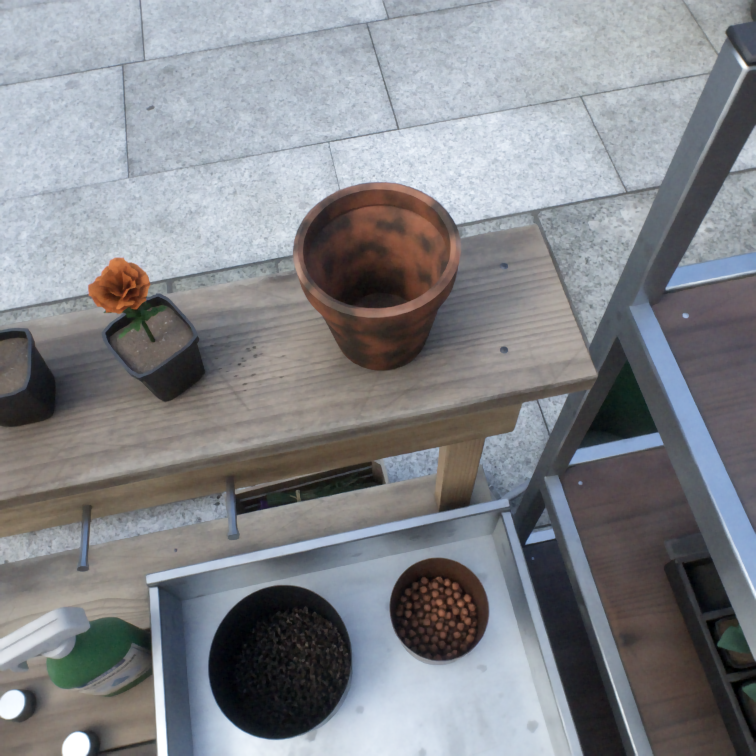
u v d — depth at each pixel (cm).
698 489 49.5
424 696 89.1
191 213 239.4
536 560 122.2
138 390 49.6
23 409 46.5
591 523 86.3
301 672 89.9
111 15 289.3
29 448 47.9
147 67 273.9
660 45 267.8
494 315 51.2
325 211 44.4
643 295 54.2
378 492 101.8
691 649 79.3
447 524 89.6
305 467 69.8
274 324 51.6
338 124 255.6
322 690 89.9
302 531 99.7
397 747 86.7
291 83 266.5
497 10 280.9
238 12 287.0
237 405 48.7
